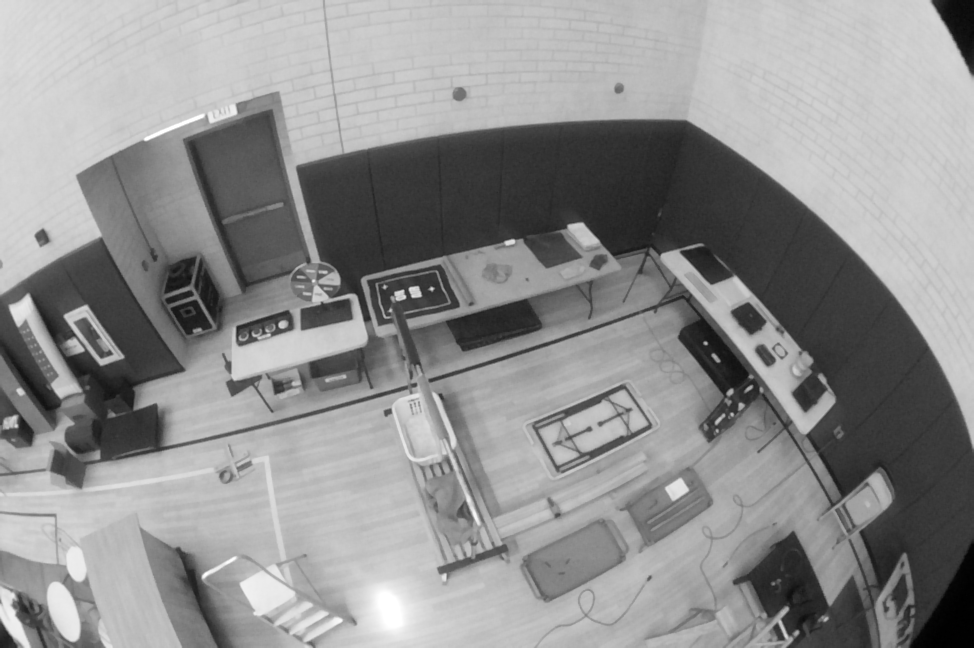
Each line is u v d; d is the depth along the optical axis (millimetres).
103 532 1814
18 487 2274
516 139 3459
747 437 3298
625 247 5070
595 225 4587
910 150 1398
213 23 1904
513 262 3941
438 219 3788
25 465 2548
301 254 4888
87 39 1380
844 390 2619
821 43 1858
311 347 3229
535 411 3656
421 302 3575
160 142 3063
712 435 3211
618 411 3596
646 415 3525
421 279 3777
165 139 3072
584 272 3847
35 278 2231
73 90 1579
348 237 3564
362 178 3218
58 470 2570
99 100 1789
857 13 1244
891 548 1594
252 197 4109
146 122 2142
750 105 3025
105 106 1854
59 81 1433
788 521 2593
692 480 2944
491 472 3254
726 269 3897
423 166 3346
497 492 3129
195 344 4156
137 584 1622
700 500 2785
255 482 3094
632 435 3394
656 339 4204
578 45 3000
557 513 2847
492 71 2980
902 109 1311
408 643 2241
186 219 3766
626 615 2315
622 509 2925
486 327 4185
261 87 2415
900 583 1029
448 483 2906
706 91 3506
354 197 3312
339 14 2254
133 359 3410
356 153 3048
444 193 3611
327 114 2778
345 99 2748
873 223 2063
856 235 2291
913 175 1455
